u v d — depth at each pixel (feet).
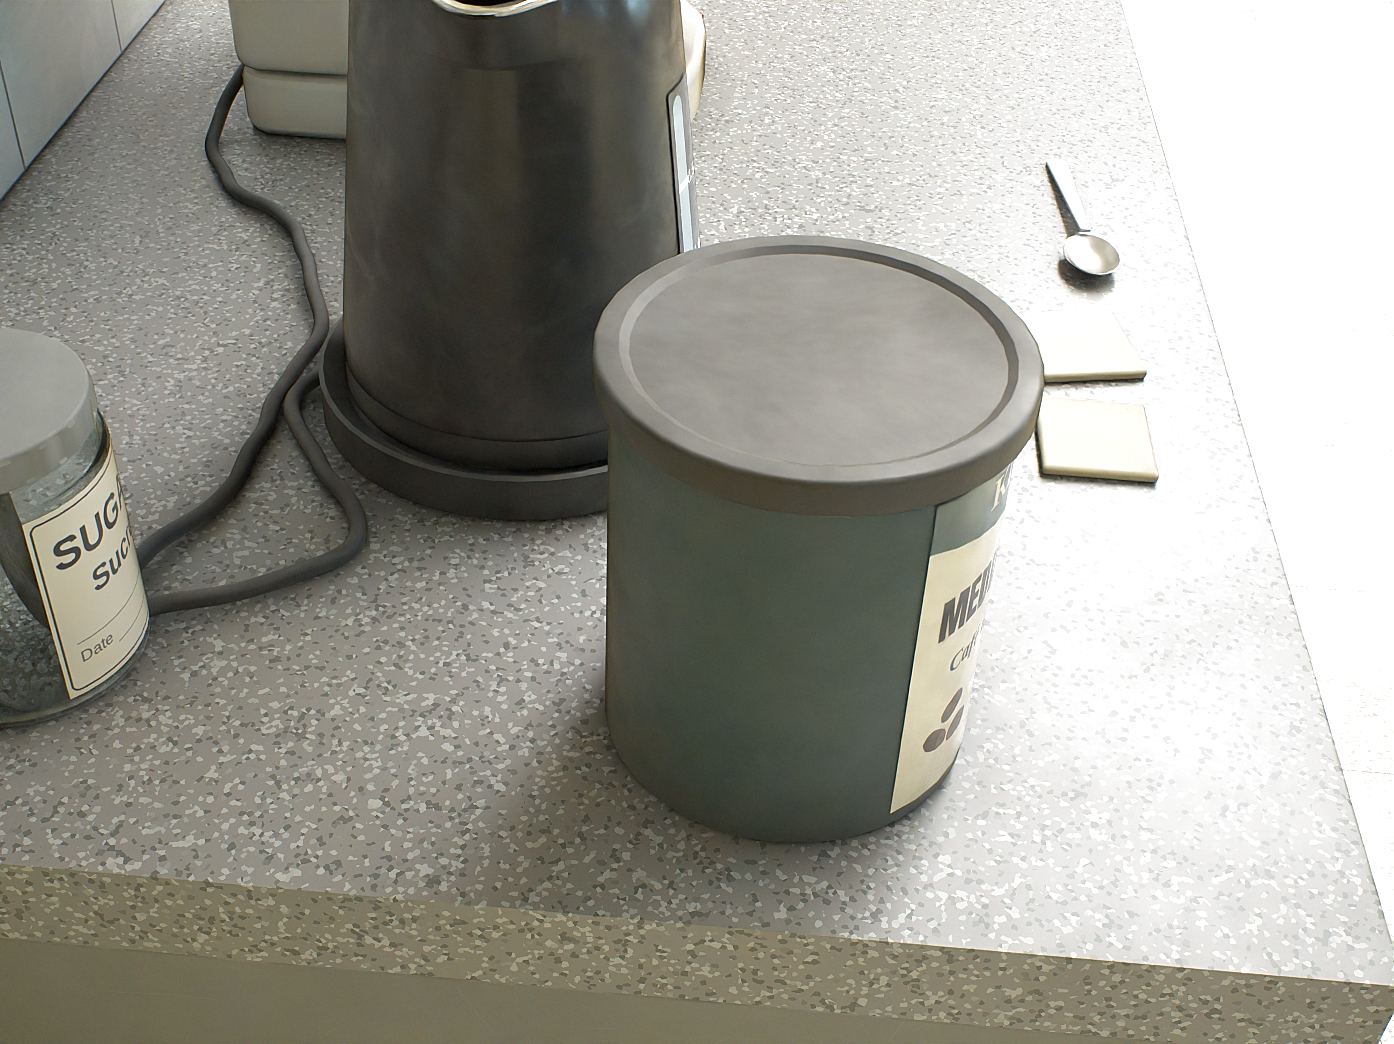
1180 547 2.289
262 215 2.886
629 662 1.832
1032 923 1.794
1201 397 2.568
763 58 3.454
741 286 1.795
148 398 2.464
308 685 2.026
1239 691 2.078
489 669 2.058
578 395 2.213
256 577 2.129
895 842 1.873
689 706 1.776
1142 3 11.488
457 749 1.955
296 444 2.392
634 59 2.024
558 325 2.149
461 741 1.965
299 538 2.235
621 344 1.693
